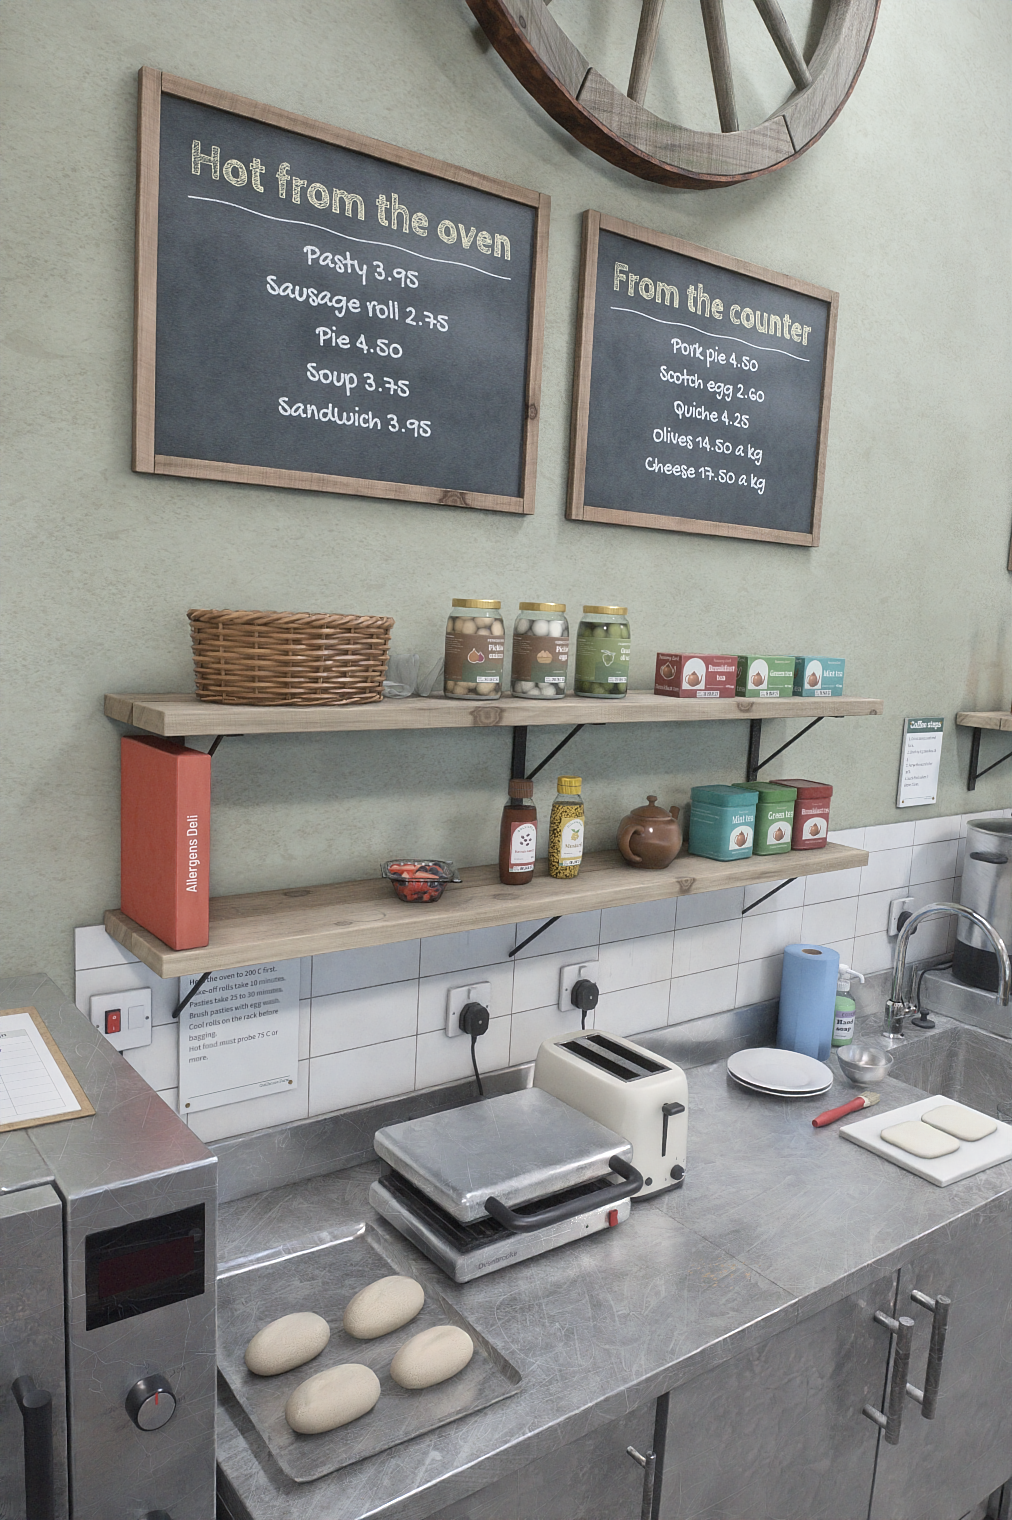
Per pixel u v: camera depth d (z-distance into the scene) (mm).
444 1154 1607
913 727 2633
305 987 1753
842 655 2453
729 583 2208
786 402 2218
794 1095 2154
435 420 1748
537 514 1905
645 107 1921
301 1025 1758
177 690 1574
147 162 1428
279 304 1571
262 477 1582
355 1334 1391
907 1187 1859
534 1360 1384
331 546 1684
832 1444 1667
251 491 1597
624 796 2119
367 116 1620
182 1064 1636
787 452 2240
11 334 1381
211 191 1492
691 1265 1606
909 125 2345
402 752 1811
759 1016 2421
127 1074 1170
